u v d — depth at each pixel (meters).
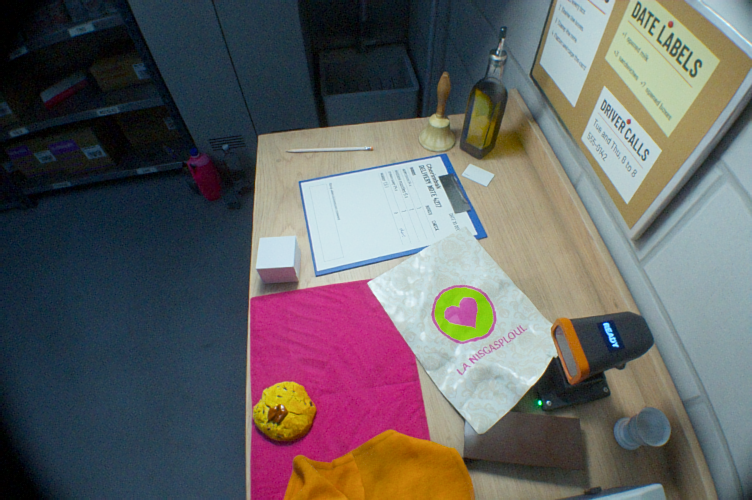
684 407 0.474
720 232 0.398
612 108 0.528
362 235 0.688
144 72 1.578
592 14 0.529
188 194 1.928
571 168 0.691
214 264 1.697
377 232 0.692
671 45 0.401
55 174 1.828
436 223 0.705
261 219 0.711
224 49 1.402
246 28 1.353
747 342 0.372
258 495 0.463
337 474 0.466
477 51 1.059
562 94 0.651
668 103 0.424
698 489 0.423
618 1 0.470
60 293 1.597
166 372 1.422
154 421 1.318
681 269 0.464
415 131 0.854
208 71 1.462
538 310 0.615
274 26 1.368
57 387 1.362
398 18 1.894
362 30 1.860
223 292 1.620
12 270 1.656
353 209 0.721
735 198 0.372
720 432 0.411
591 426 0.515
